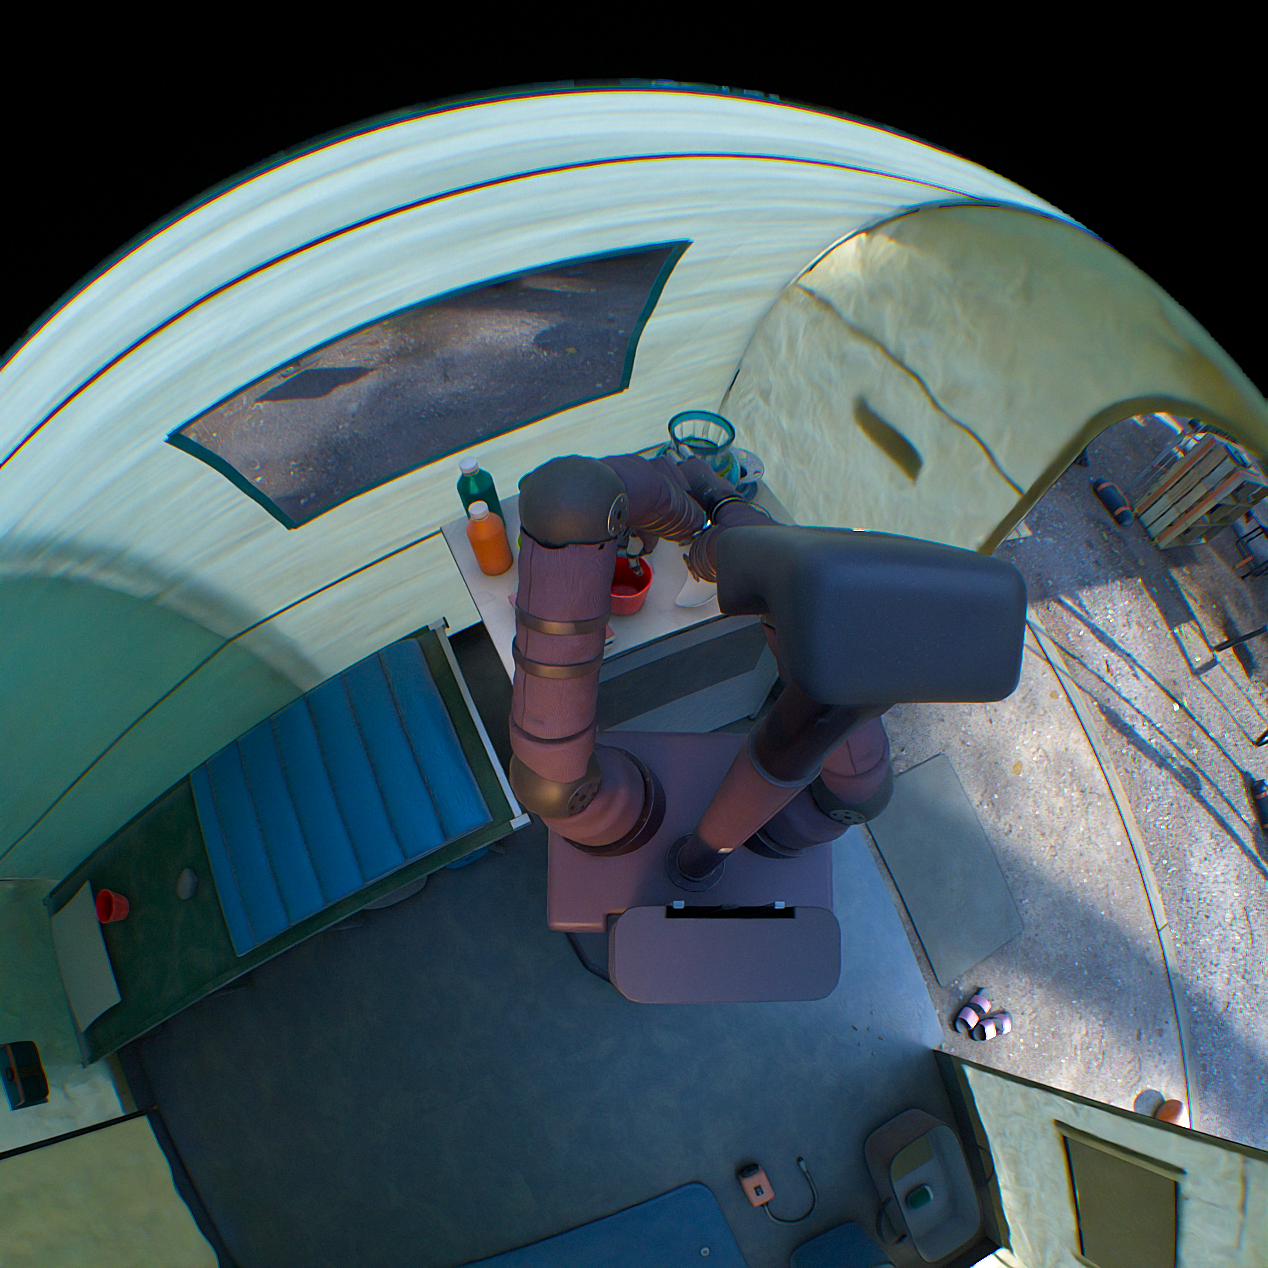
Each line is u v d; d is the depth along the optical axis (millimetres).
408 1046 1901
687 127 125
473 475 897
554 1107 1880
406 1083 1893
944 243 318
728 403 1139
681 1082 1878
